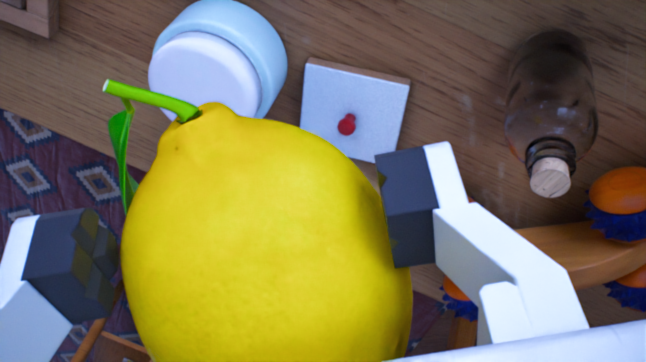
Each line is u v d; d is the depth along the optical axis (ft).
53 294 0.393
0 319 0.366
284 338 0.382
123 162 0.454
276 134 0.423
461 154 1.245
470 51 1.100
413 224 0.372
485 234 0.342
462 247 0.353
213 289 0.378
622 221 1.078
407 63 1.147
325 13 1.125
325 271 0.386
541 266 0.321
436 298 1.539
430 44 1.111
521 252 0.329
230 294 0.376
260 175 0.391
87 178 5.381
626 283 1.178
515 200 1.284
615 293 1.217
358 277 0.397
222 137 0.409
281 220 0.381
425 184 0.374
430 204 0.364
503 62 1.097
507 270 0.323
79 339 7.240
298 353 0.386
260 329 0.379
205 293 0.379
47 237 0.396
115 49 1.299
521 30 1.052
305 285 0.380
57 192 5.608
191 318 0.386
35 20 1.253
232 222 0.378
